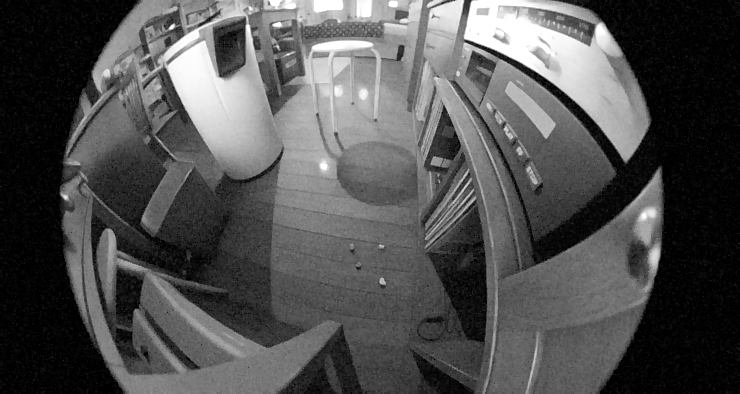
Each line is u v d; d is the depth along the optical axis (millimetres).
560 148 81
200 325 127
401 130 935
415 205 673
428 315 378
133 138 191
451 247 428
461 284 426
